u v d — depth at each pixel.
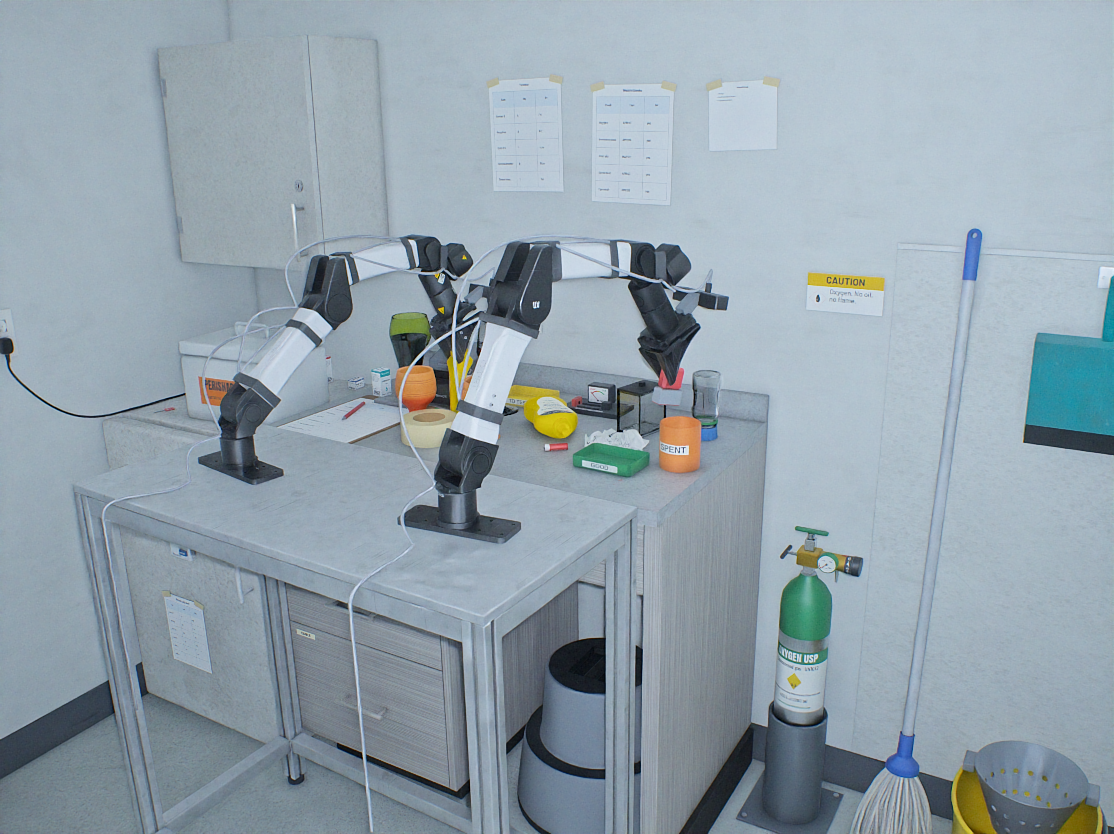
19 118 2.199
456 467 1.512
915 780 2.002
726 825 2.198
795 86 1.948
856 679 2.231
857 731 2.262
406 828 2.204
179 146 2.516
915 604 2.108
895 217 1.918
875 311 1.984
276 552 1.487
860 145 1.915
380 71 2.456
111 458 2.450
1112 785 1.989
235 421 1.786
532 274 1.490
